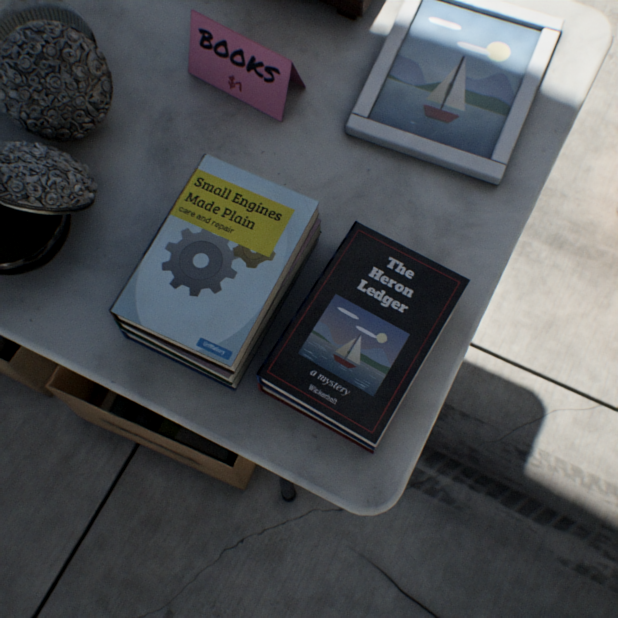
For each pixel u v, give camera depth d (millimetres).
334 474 880
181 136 1045
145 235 993
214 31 1013
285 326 945
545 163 1019
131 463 1633
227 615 1525
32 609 1537
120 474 1645
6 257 966
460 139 1024
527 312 1739
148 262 879
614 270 1771
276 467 885
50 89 982
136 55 1093
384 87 1055
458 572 1546
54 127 1007
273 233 890
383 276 901
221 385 920
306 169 1024
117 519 1593
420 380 918
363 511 867
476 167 999
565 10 1105
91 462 1636
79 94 994
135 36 1104
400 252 912
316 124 1048
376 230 990
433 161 1016
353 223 994
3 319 955
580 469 1614
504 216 993
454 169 1014
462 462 1622
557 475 1610
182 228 894
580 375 1685
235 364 848
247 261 878
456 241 982
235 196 908
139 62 1088
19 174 905
